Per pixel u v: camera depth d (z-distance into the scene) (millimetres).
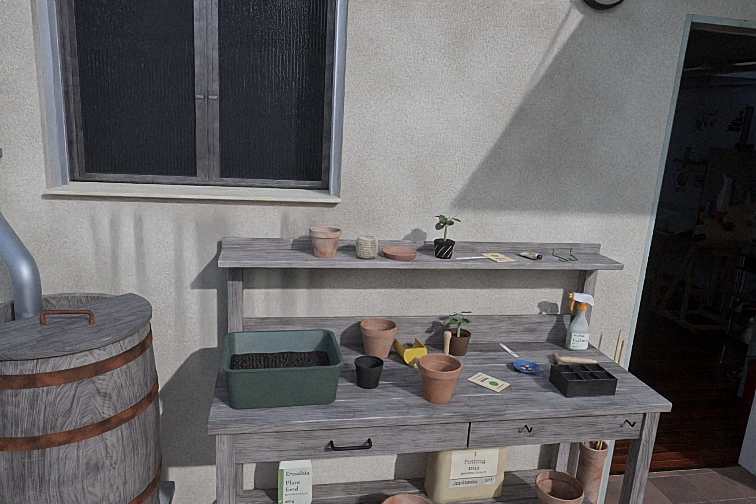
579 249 2124
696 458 2978
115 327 1475
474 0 1858
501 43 1910
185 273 1901
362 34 1817
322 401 1605
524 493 2175
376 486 2162
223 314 1962
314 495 2090
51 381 1338
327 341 1821
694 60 7139
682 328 4978
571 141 2048
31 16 1631
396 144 1928
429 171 1974
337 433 1581
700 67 7127
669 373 4020
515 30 1908
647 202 2171
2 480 1359
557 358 1989
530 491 2189
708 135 5759
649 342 4594
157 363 1961
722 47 5986
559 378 1783
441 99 1919
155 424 1636
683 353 4406
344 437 1589
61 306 1744
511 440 1704
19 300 1570
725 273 5453
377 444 1615
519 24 1906
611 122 2059
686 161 5945
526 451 2358
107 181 1993
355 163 1918
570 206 2113
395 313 2086
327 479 2208
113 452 1471
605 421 1754
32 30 1640
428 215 2014
